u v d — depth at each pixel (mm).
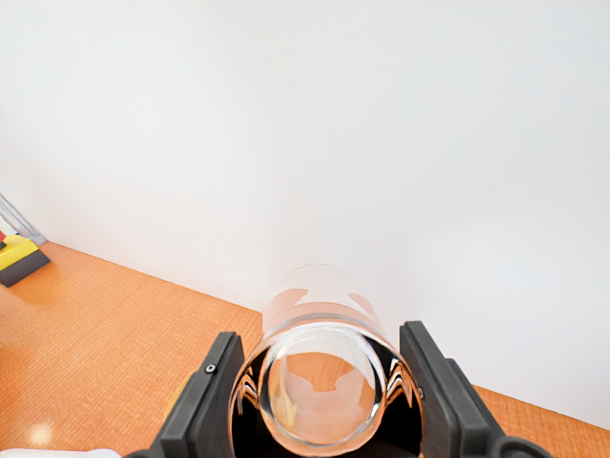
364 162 153
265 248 245
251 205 217
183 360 297
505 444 54
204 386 72
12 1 192
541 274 148
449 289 182
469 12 99
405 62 116
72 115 247
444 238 160
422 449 78
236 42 142
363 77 127
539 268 147
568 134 108
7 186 456
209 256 300
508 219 138
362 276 212
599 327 153
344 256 207
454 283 178
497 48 101
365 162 152
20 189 436
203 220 261
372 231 180
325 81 135
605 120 101
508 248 147
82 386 290
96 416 263
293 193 190
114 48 179
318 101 143
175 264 354
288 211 203
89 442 245
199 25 145
